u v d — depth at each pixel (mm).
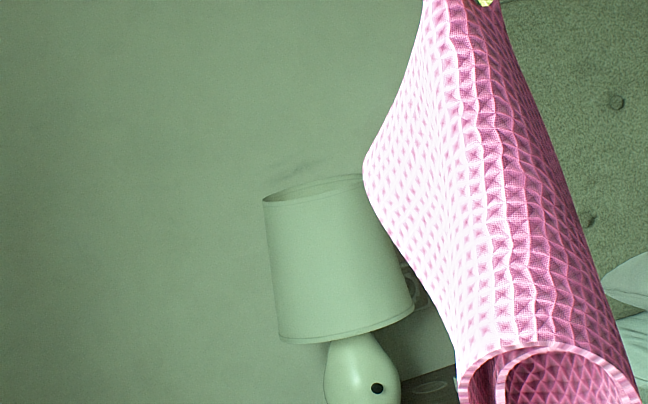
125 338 2321
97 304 2303
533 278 470
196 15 2332
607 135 2477
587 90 2464
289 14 2383
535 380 551
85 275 2295
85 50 2277
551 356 541
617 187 2487
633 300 2333
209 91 2346
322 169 2415
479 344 467
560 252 480
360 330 2137
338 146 2422
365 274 2144
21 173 2253
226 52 2352
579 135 2462
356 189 2154
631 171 2493
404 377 2482
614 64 2477
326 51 2407
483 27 532
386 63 2443
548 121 2444
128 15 2296
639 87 2493
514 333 460
